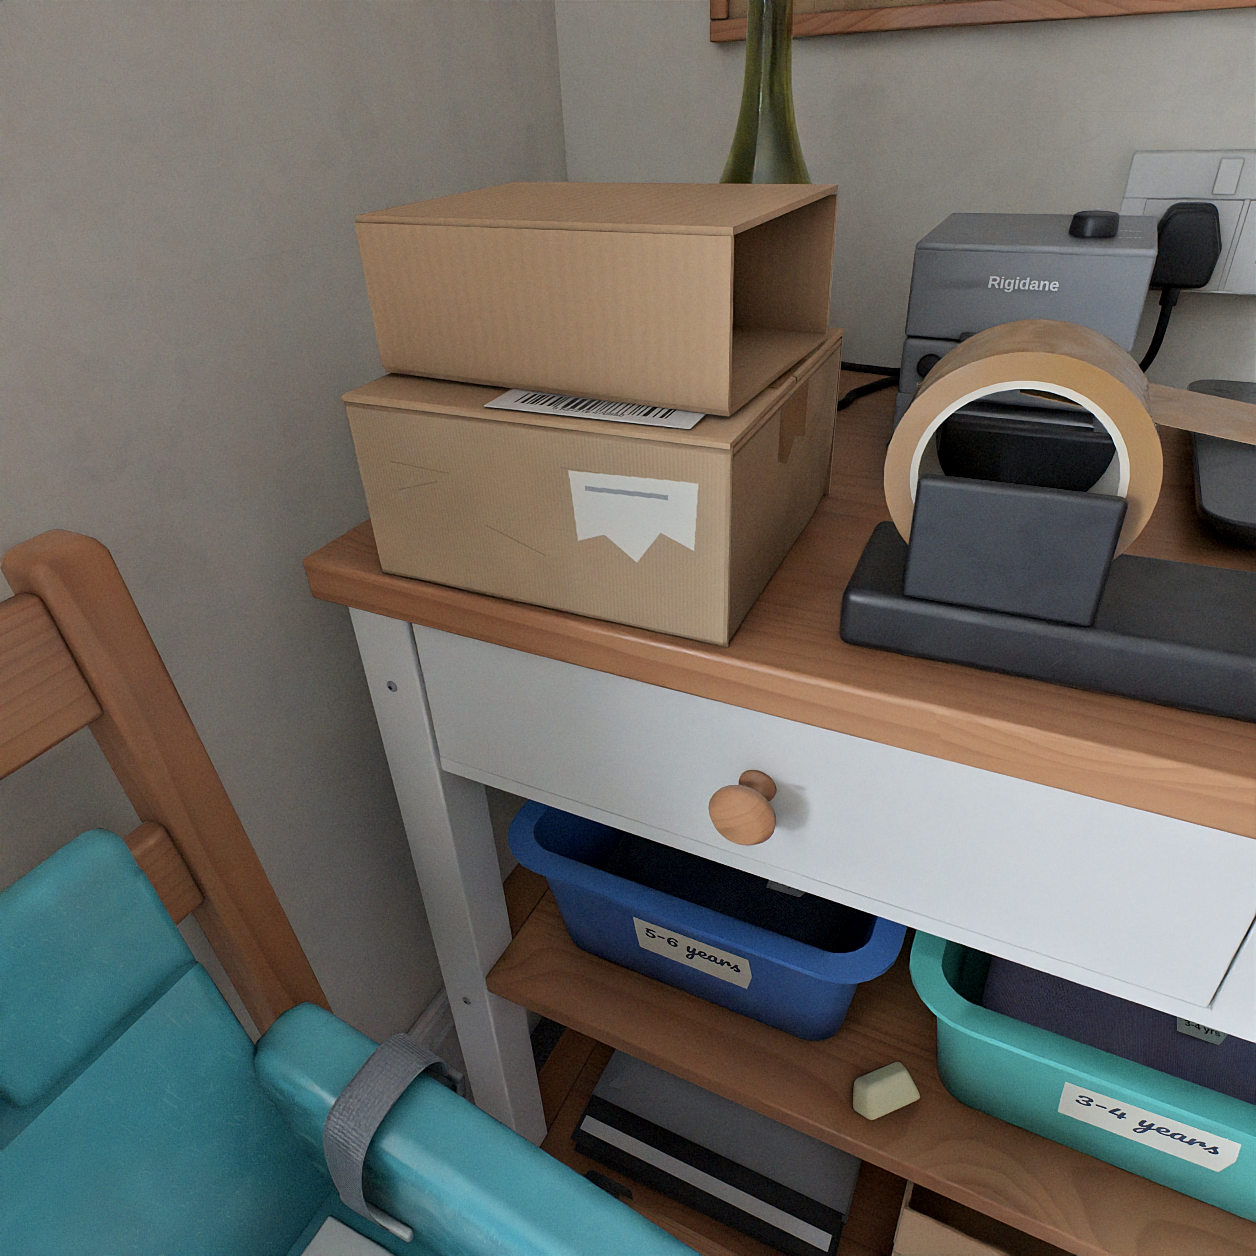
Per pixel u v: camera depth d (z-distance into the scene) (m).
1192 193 0.581
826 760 0.419
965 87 0.633
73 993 0.342
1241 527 0.436
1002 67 0.618
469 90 0.660
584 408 0.386
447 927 0.669
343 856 0.715
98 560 0.398
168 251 0.474
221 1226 0.395
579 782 0.512
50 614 0.389
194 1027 0.382
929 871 0.425
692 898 0.690
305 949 0.697
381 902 0.776
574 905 0.658
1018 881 0.404
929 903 0.436
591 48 0.735
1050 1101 0.535
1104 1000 0.609
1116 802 0.343
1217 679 0.335
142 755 0.428
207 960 0.606
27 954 0.325
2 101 0.391
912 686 0.371
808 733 0.416
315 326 0.575
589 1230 0.372
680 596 0.398
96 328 0.448
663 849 0.730
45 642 0.388
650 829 0.508
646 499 0.380
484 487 0.416
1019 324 0.353
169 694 0.437
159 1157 0.369
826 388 0.477
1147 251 0.480
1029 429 0.384
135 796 0.450
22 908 0.324
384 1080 0.396
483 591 0.451
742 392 0.383
